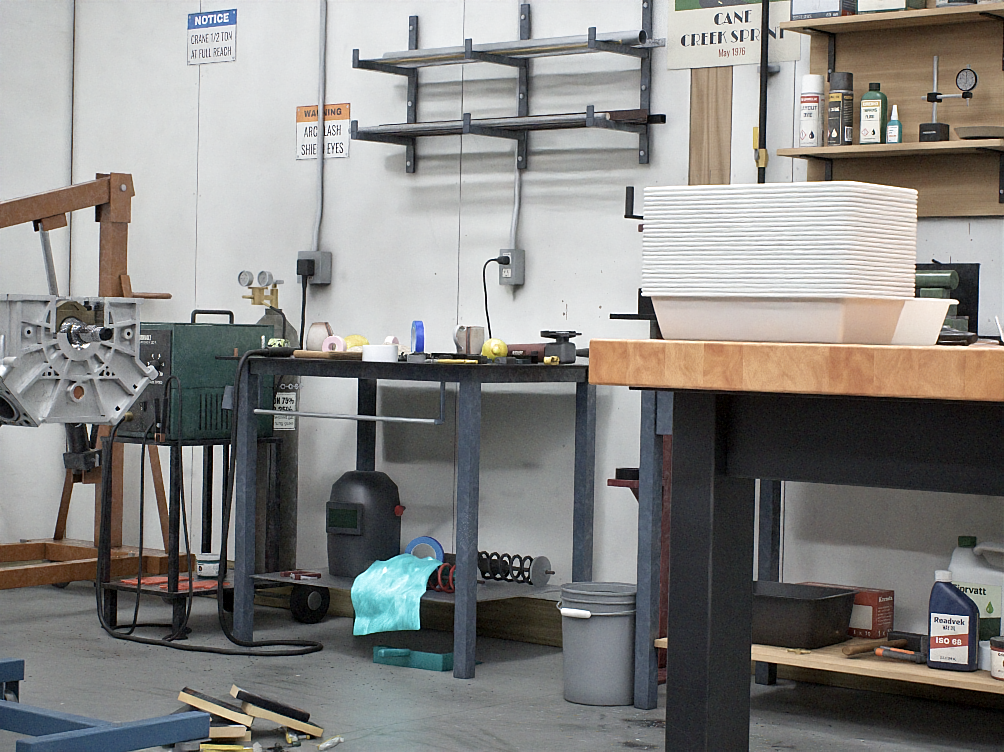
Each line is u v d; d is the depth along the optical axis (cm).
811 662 518.7
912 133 571.5
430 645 651.2
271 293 699.9
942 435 190.4
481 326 670.6
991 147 542.4
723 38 612.3
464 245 675.0
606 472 639.6
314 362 617.6
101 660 608.6
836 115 572.5
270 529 682.1
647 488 547.0
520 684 583.0
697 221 197.2
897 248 193.9
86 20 792.3
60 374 435.0
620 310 636.1
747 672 209.2
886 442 194.0
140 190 773.3
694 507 205.0
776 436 201.4
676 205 198.9
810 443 199.1
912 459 192.3
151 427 652.4
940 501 568.9
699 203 197.1
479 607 671.8
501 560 639.5
